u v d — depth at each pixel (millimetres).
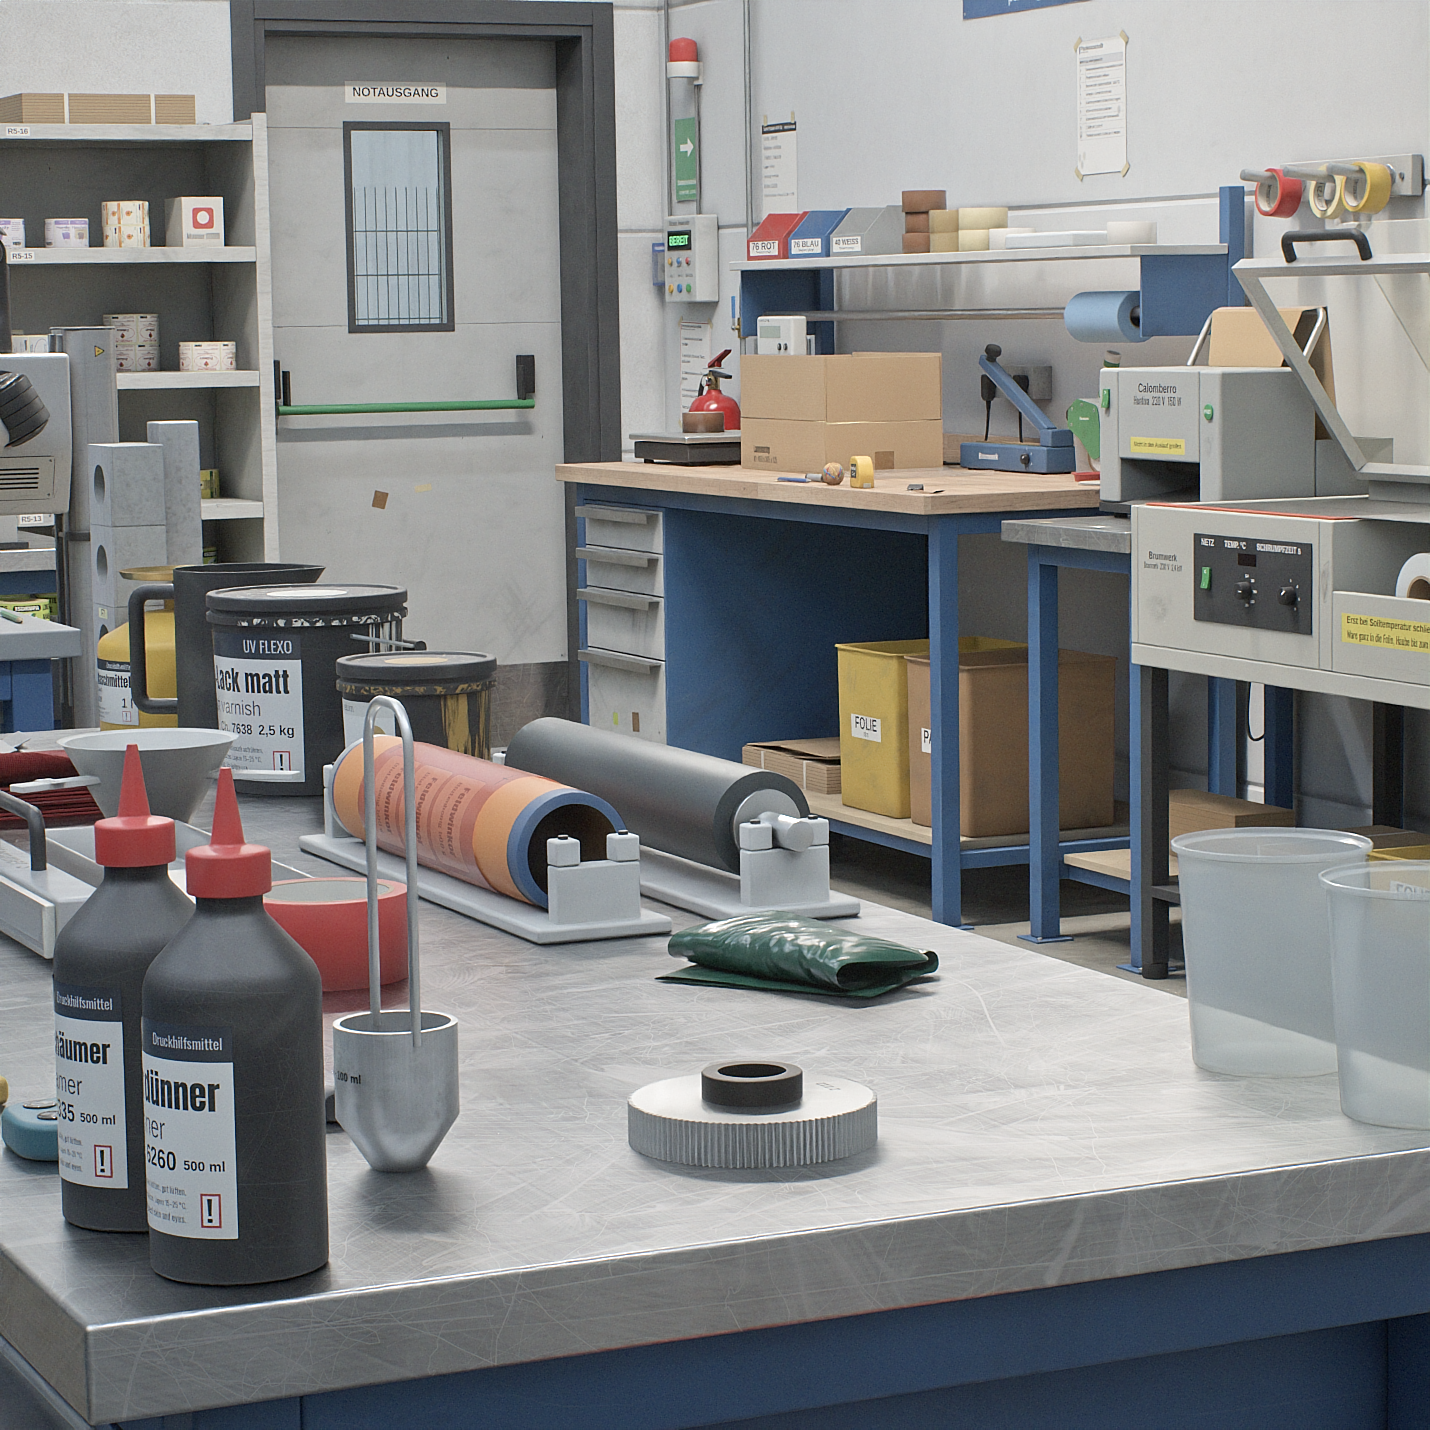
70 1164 1536
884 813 7950
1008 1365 1589
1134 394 7238
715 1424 1585
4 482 6096
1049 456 8156
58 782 2581
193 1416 1435
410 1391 1471
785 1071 1683
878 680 7932
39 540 7167
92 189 9683
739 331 9814
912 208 8529
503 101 10382
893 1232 1533
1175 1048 1872
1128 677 8219
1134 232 7686
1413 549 6354
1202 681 7938
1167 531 6765
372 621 2908
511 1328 1463
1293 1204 1617
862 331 9306
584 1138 1690
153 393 9803
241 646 2905
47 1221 1551
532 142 10430
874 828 7879
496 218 10405
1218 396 6963
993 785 7612
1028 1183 1590
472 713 2764
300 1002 1444
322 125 10164
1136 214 8071
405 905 2100
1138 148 8047
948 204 8853
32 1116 1673
